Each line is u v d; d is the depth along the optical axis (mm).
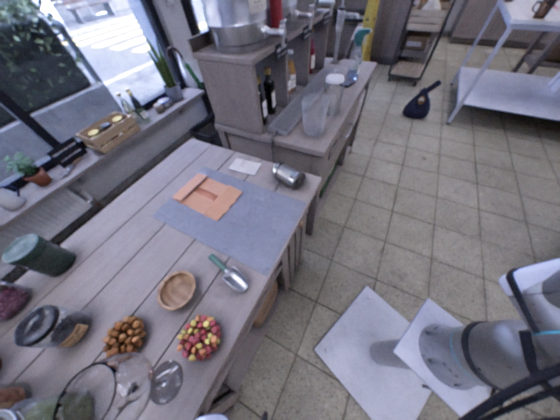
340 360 1026
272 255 604
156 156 2083
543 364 305
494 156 1862
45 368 468
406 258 1336
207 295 547
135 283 580
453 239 1394
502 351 365
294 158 988
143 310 534
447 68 3096
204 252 626
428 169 1815
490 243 1359
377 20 2985
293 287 1272
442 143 2021
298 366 1032
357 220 1539
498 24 3324
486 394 516
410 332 610
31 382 453
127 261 624
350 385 965
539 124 2112
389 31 3013
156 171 877
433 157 1906
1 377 461
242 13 668
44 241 561
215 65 795
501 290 1180
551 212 1469
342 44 3402
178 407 414
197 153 935
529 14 1555
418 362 565
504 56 3257
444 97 2567
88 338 501
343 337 1085
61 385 447
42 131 1344
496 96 2078
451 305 1152
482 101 2035
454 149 1955
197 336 454
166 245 650
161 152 2120
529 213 1477
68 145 1414
